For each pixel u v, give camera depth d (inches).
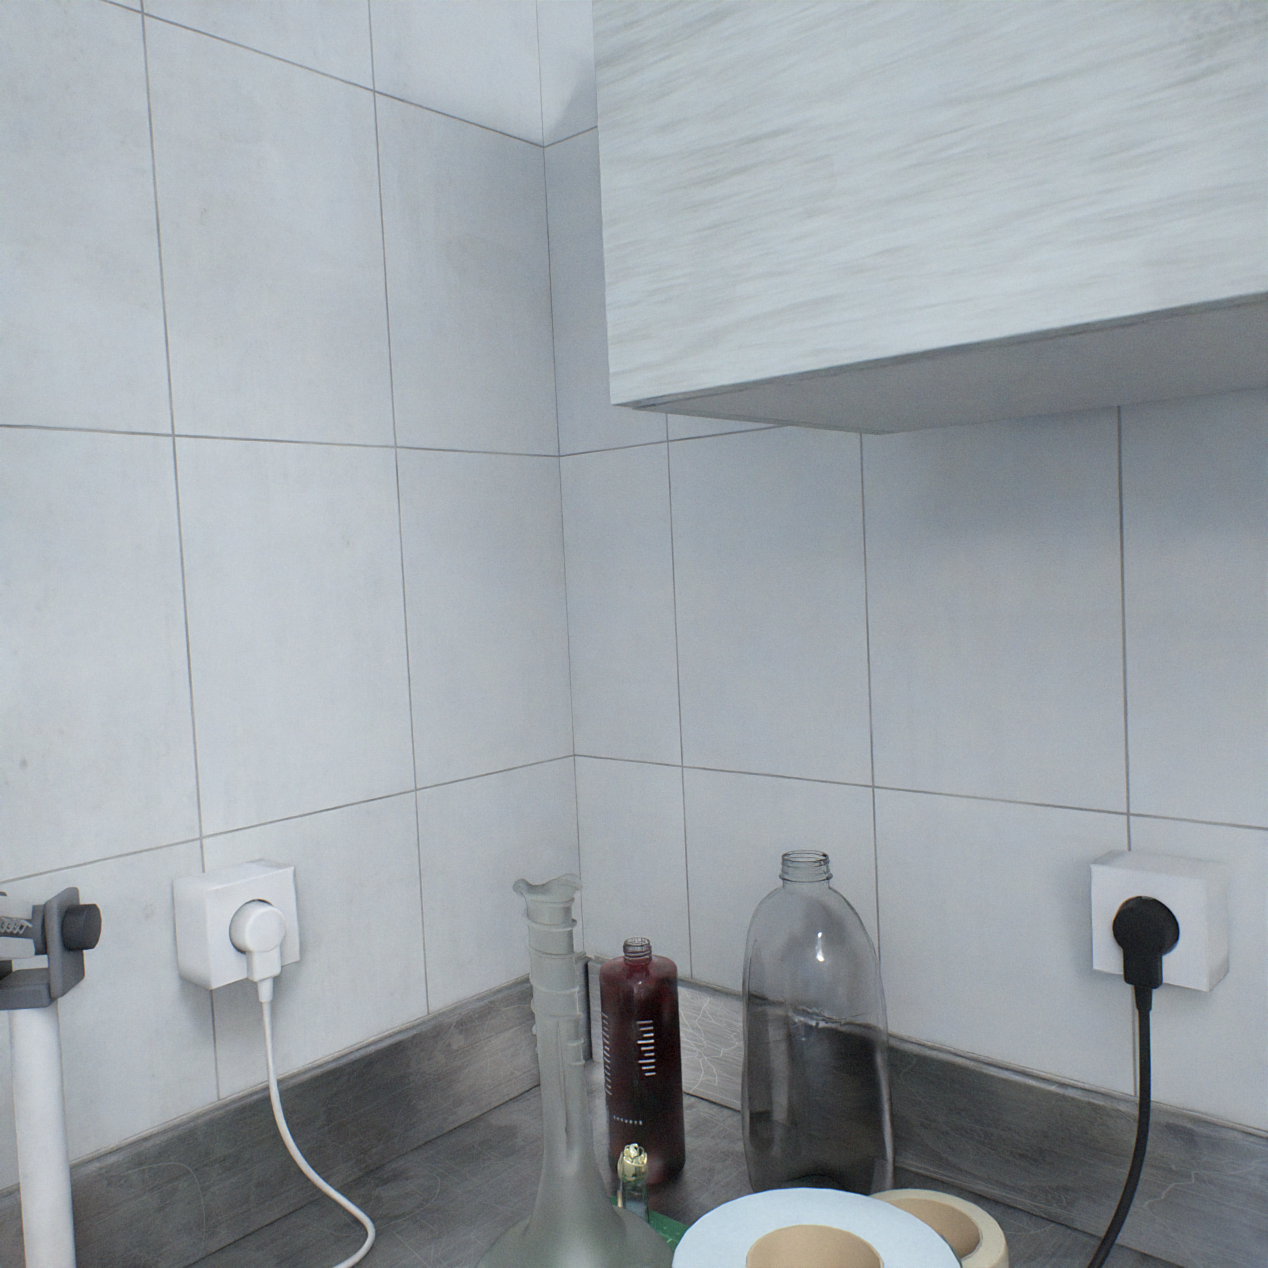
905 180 20.78
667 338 24.65
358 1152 37.19
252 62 35.33
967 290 20.16
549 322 44.78
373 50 38.64
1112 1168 31.84
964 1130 34.72
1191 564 30.22
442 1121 39.75
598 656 44.61
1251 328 19.85
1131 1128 31.41
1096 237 18.66
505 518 43.09
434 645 40.60
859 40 21.18
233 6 34.86
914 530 35.37
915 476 35.22
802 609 38.27
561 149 43.93
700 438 40.55
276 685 35.97
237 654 34.98
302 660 36.65
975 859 34.84
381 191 38.88
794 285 22.47
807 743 38.53
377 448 38.78
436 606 40.67
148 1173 32.04
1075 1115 32.42
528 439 43.96
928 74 20.35
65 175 31.21
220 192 34.55
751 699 39.92
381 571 38.91
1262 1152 29.28
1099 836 32.33
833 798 38.01
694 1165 37.03
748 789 40.29
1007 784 33.99
